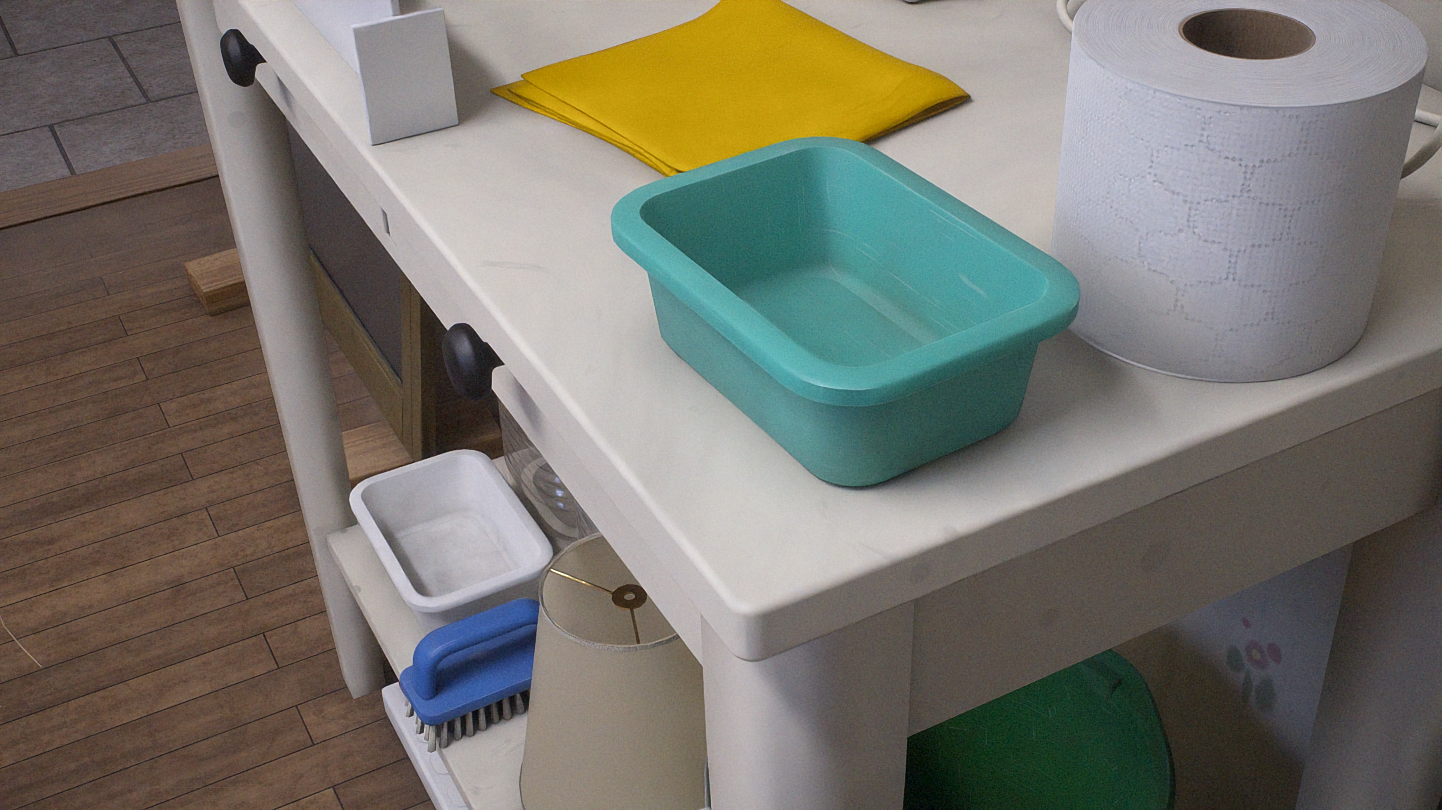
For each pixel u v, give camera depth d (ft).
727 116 2.338
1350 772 2.645
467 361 2.280
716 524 1.631
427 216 2.162
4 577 5.632
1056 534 1.689
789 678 1.726
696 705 3.583
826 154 1.934
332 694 5.135
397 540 4.692
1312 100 1.621
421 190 2.222
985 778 3.475
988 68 2.491
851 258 1.968
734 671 1.821
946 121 2.348
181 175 8.002
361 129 2.379
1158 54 1.722
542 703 3.658
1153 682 3.530
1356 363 1.828
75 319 6.981
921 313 1.877
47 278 7.266
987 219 1.780
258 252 4.175
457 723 4.049
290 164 4.093
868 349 1.860
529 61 2.559
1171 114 1.658
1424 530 2.334
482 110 2.420
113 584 5.587
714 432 1.756
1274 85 1.651
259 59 3.228
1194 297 1.754
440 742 4.050
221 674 5.220
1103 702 3.177
